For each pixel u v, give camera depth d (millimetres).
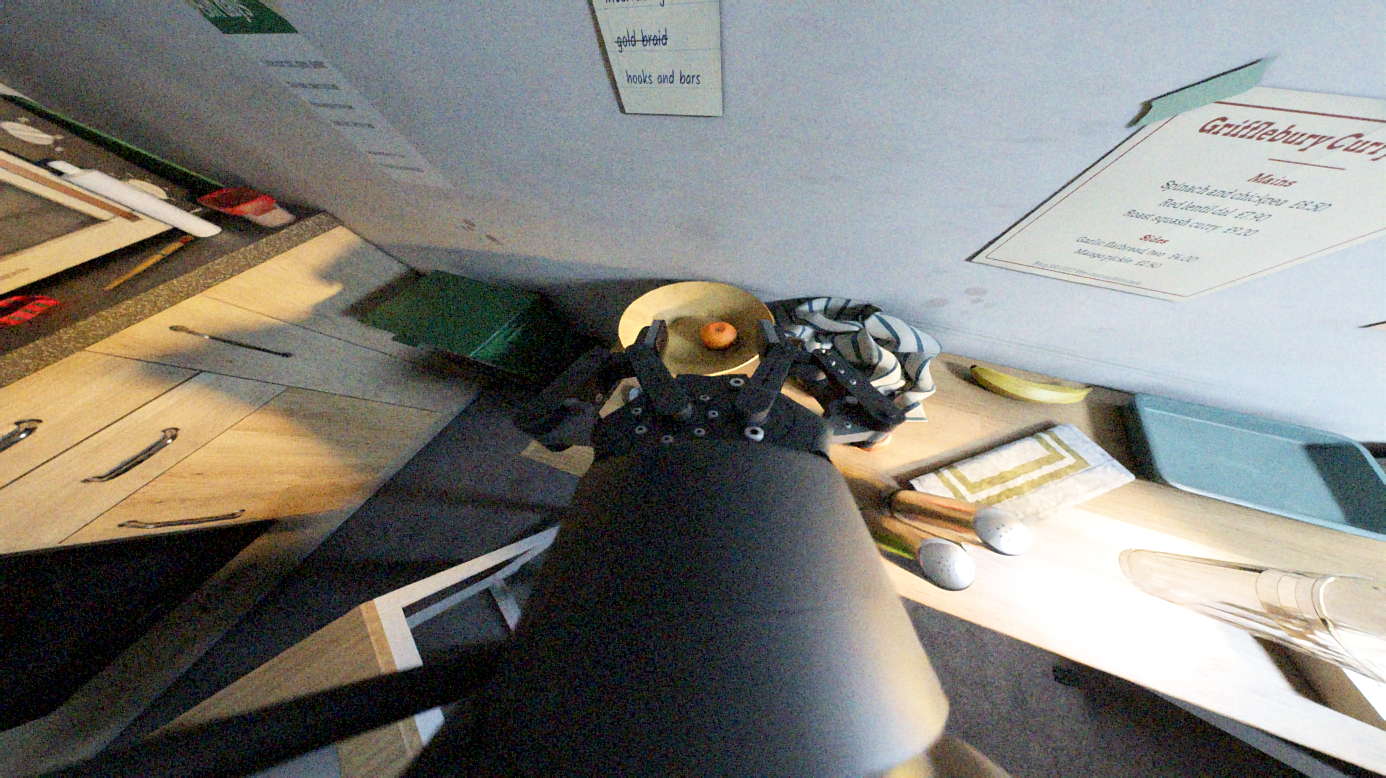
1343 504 322
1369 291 215
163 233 634
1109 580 292
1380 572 292
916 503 275
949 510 239
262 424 759
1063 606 281
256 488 801
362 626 371
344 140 415
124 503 628
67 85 506
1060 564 299
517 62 247
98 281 549
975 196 236
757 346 158
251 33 299
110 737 798
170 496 678
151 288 537
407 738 321
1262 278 228
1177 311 274
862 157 234
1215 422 372
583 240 467
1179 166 184
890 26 167
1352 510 317
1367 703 228
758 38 189
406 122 348
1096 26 147
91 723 722
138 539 653
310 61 308
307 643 363
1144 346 324
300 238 662
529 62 244
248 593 931
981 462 345
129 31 347
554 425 90
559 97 264
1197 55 146
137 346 565
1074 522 320
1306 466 345
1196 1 133
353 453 974
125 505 630
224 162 601
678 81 222
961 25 160
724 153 266
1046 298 304
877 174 243
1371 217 179
